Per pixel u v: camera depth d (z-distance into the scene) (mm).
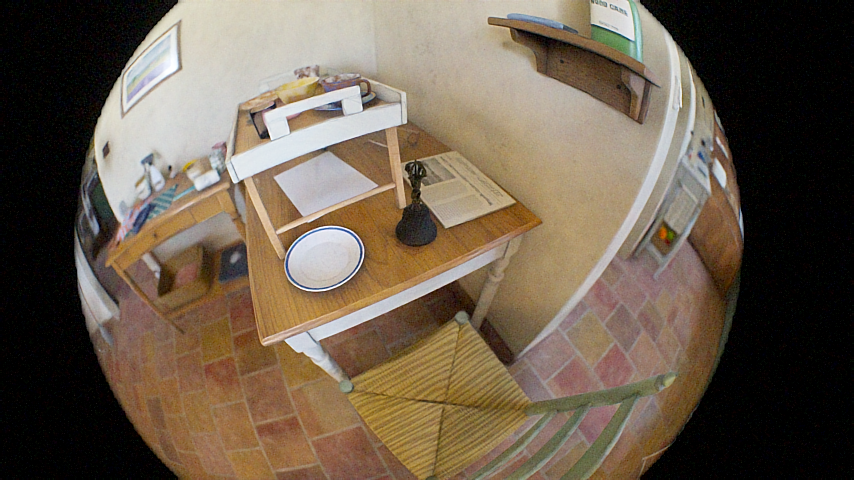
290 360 1089
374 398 608
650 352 932
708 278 1135
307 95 536
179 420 706
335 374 740
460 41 591
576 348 1066
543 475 645
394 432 541
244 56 781
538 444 769
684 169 809
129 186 743
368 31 980
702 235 1233
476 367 657
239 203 1270
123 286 1278
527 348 898
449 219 605
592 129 394
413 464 475
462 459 478
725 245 841
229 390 934
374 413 578
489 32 487
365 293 487
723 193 767
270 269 526
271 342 420
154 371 868
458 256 540
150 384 786
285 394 969
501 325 1015
